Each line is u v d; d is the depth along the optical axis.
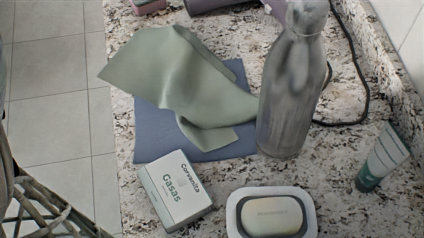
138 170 0.657
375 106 0.756
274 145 0.657
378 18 0.788
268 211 0.618
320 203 0.663
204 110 0.716
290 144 0.650
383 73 0.758
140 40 0.824
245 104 0.721
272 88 0.551
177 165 0.660
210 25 0.850
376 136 0.725
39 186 0.633
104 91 1.729
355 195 0.670
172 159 0.665
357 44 0.829
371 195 0.670
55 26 1.906
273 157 0.702
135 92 0.760
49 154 1.582
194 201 0.631
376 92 0.771
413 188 0.677
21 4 1.973
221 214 0.652
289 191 0.651
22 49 1.836
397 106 0.730
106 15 0.861
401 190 0.675
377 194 0.671
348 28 0.850
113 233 1.434
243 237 0.625
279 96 0.552
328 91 0.771
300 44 0.492
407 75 0.716
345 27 0.851
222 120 0.713
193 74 0.761
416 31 0.681
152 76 0.778
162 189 0.640
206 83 0.761
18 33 1.883
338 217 0.651
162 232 0.637
